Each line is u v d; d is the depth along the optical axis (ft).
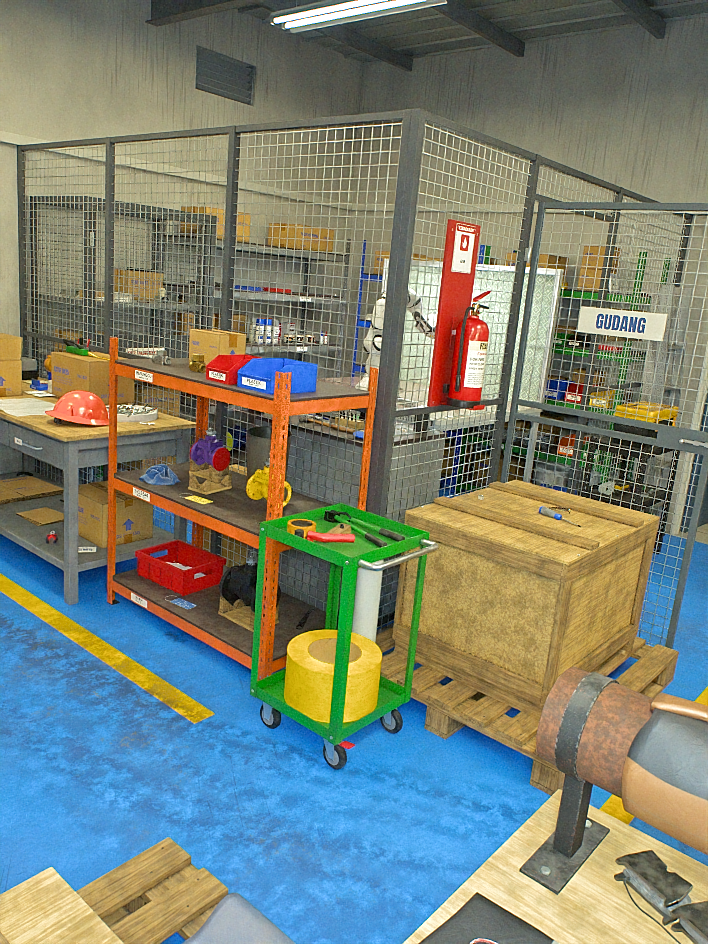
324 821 7.790
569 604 8.836
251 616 10.733
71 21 16.233
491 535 9.249
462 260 10.868
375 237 23.529
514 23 18.524
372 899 6.858
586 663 9.747
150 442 12.781
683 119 17.405
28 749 8.506
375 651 9.244
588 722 3.328
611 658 10.887
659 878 3.441
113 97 17.307
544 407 12.469
